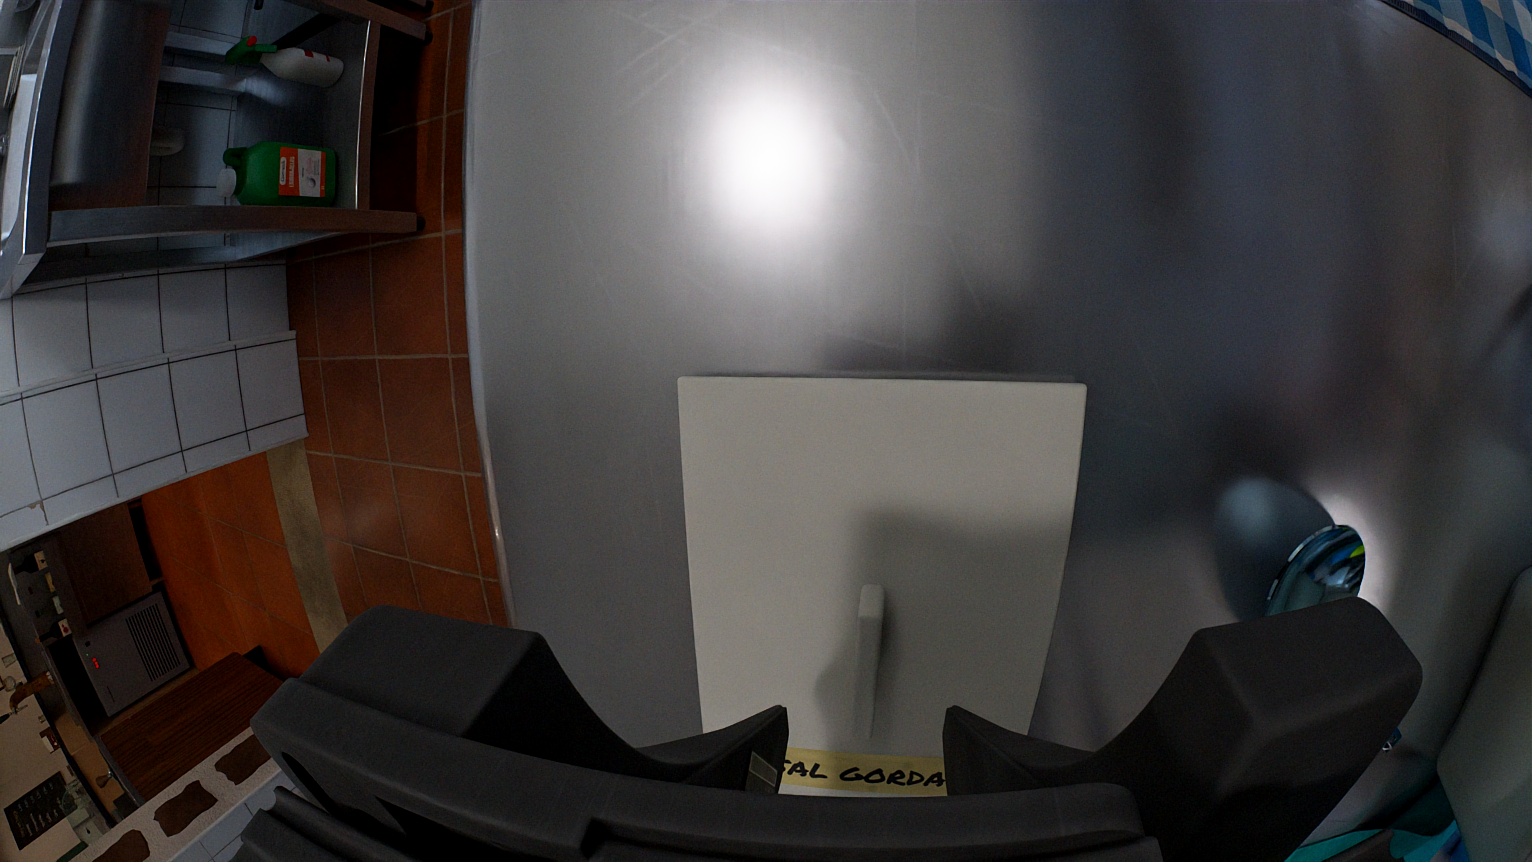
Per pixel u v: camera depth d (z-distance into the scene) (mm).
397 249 1141
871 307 141
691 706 178
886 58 127
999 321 134
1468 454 97
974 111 125
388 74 1067
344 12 776
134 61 427
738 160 141
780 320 146
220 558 1654
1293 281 112
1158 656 139
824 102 133
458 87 1033
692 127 141
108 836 550
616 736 51
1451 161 83
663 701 180
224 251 1000
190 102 842
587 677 185
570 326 160
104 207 459
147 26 426
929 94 127
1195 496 129
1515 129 63
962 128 127
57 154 340
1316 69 96
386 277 1162
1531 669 60
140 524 1934
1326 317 110
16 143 357
